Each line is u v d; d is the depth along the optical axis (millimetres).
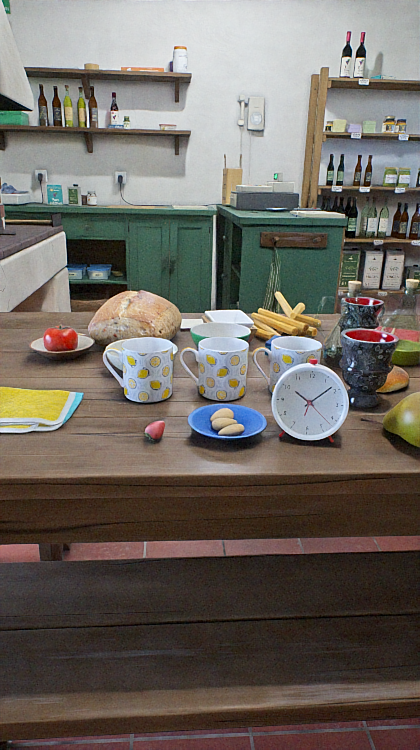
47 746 1067
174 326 1103
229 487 634
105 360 826
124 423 751
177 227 3723
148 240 3742
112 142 3937
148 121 3900
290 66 3829
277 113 3934
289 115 3945
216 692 697
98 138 3921
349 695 698
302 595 865
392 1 3722
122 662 737
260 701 687
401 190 3885
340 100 3930
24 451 668
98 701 682
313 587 883
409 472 643
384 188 3876
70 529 717
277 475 632
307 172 4038
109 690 697
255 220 2730
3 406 751
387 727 1121
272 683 712
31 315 1326
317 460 663
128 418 767
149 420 763
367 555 962
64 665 731
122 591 864
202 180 4072
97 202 4083
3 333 1168
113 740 1082
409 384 925
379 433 740
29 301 2634
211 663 739
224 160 4029
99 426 740
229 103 3890
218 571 914
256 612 829
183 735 1095
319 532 745
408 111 3988
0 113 3621
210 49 3758
